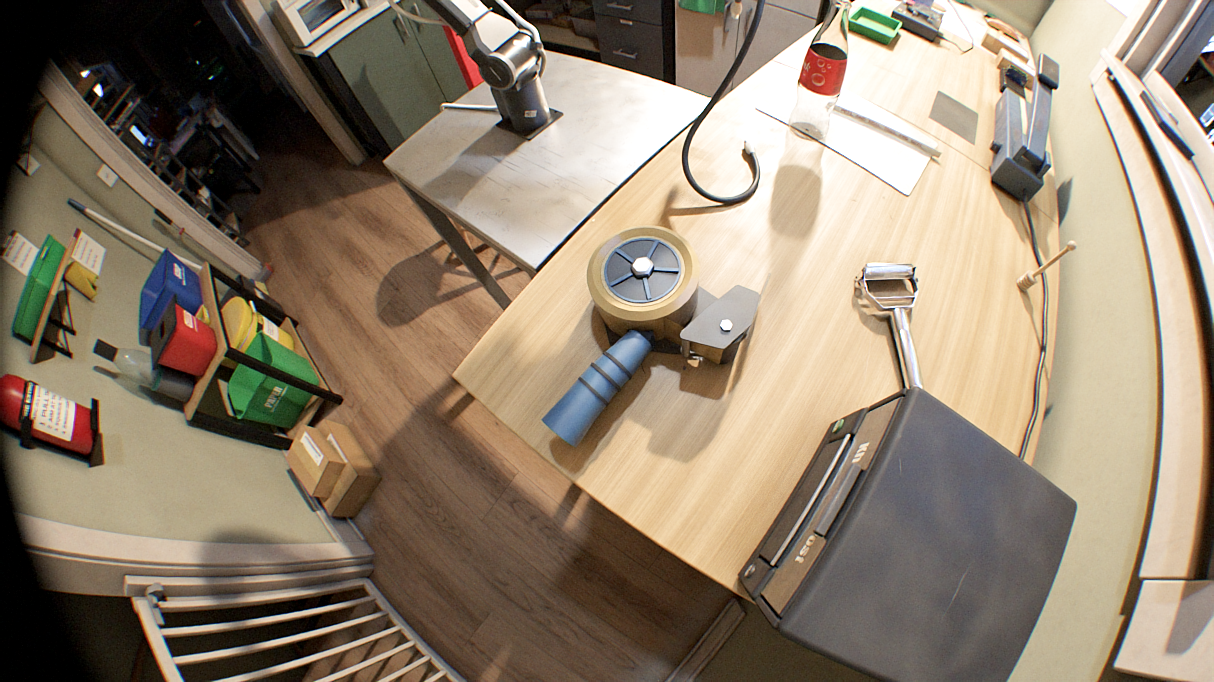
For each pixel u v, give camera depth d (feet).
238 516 1.936
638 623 3.235
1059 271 1.440
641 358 1.104
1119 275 0.946
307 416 3.717
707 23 4.113
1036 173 1.358
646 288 1.117
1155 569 0.337
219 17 4.880
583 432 1.024
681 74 5.114
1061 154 1.713
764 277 1.338
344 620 2.955
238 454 2.511
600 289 1.119
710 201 1.474
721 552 0.997
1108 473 0.685
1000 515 0.578
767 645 2.127
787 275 1.341
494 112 1.897
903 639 0.501
